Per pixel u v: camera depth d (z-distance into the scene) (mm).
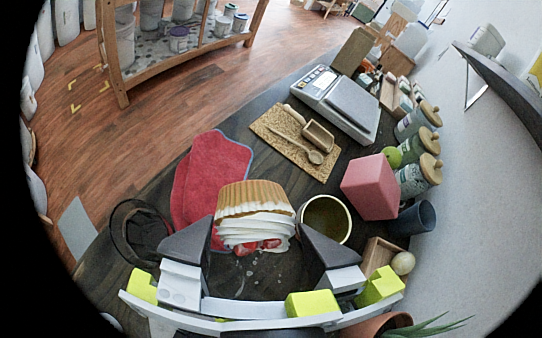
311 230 128
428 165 371
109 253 90
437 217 331
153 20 1243
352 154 470
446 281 166
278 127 415
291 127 432
